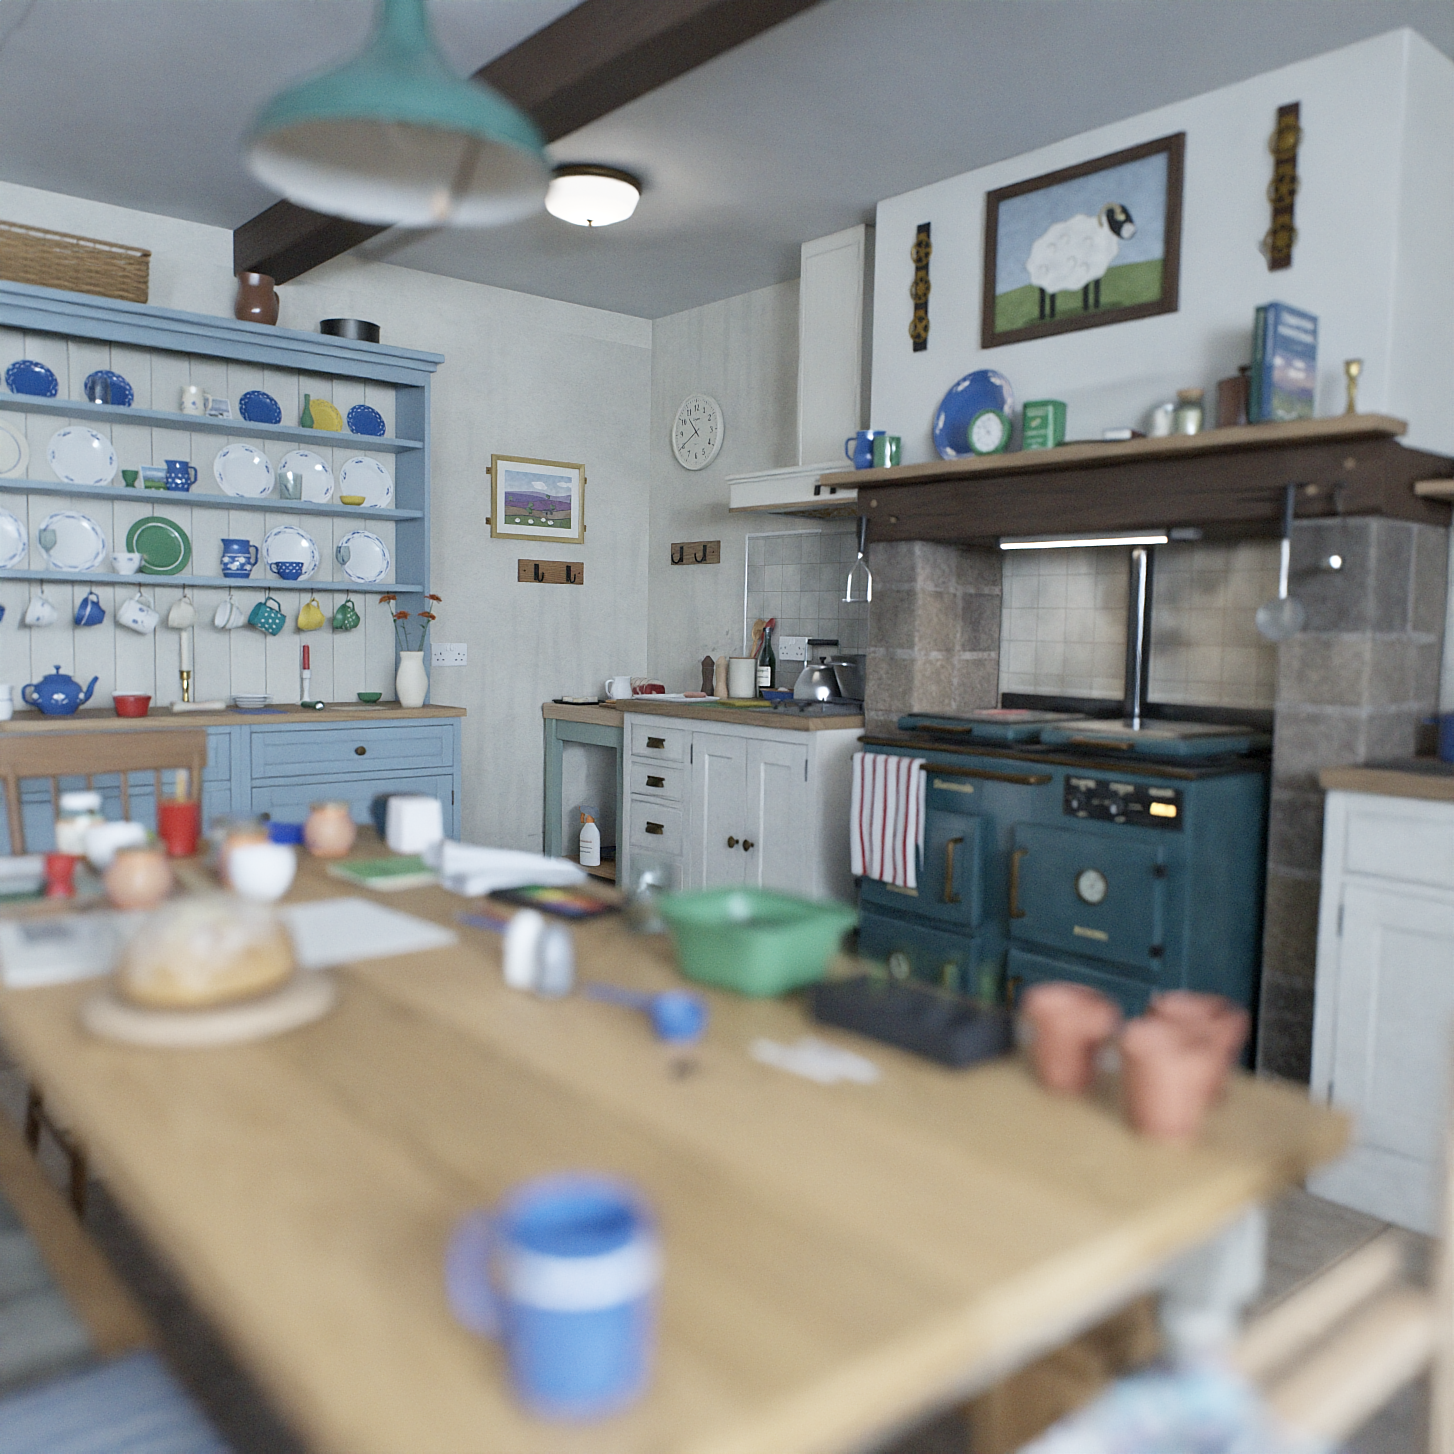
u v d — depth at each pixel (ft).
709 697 14.819
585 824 16.069
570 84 8.629
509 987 4.831
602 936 5.652
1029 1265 2.787
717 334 16.232
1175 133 9.800
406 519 14.797
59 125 10.796
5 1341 4.107
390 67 4.590
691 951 4.897
